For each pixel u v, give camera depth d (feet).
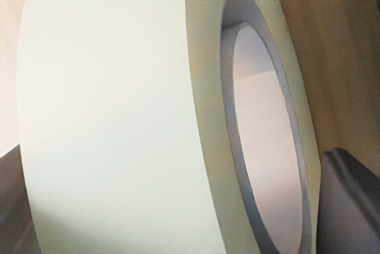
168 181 0.330
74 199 0.340
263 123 0.455
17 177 0.360
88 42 0.348
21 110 0.349
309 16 0.485
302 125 0.474
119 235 0.338
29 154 0.345
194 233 0.331
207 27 0.359
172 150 0.329
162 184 0.331
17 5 0.517
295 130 0.465
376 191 0.368
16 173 0.364
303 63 0.493
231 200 0.346
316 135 0.503
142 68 0.337
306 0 0.483
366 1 0.477
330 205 0.403
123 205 0.335
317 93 0.496
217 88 0.356
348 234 0.368
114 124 0.336
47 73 0.350
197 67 0.339
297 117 0.467
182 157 0.328
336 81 0.492
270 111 0.453
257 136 0.457
